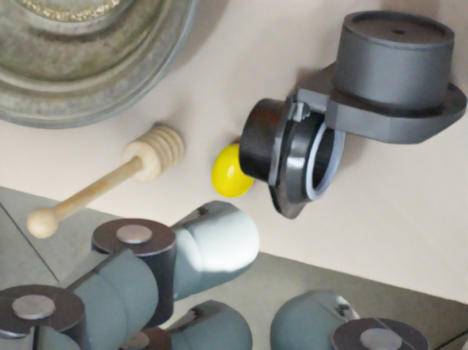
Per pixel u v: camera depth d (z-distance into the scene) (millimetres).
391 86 527
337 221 617
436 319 1643
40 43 649
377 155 597
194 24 616
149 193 656
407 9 570
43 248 1870
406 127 523
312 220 622
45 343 186
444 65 533
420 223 599
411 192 596
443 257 599
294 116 547
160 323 220
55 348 186
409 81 526
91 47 637
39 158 678
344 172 607
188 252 221
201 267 223
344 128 530
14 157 685
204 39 616
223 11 607
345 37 535
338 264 623
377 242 611
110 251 214
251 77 612
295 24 594
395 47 522
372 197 605
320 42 592
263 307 1745
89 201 580
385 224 606
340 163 606
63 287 205
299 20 593
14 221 1880
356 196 608
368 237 612
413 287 611
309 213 621
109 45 631
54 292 200
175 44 585
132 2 624
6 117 636
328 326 234
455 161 582
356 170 604
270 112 567
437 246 599
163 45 591
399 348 226
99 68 626
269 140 562
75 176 672
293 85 604
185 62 624
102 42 634
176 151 632
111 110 610
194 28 617
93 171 666
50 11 646
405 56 523
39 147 676
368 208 608
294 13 593
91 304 201
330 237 621
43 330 189
